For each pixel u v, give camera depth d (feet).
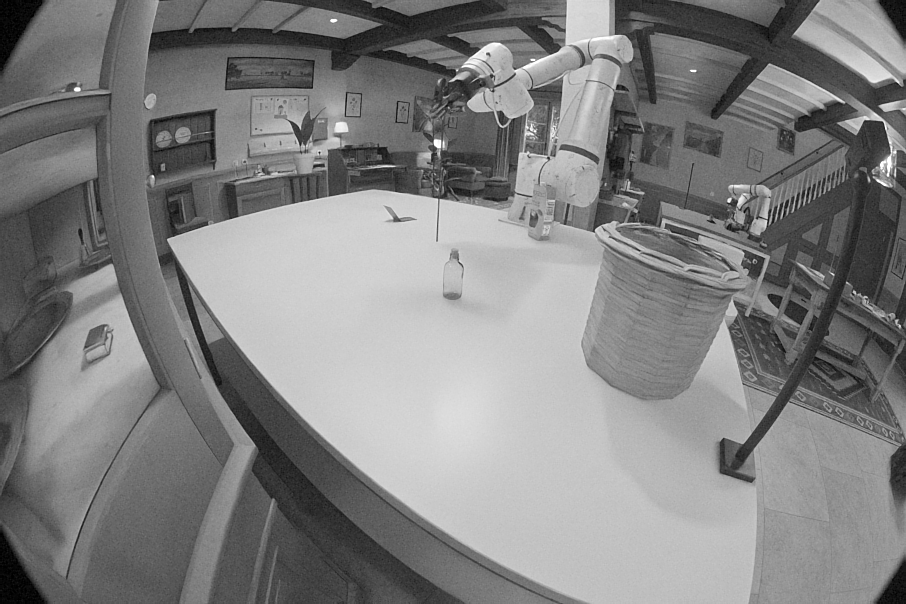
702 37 4.885
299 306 1.907
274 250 2.827
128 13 0.177
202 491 0.638
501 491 0.932
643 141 17.141
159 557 0.346
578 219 8.108
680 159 16.178
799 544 1.655
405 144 18.485
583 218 8.018
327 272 2.407
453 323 1.865
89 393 0.515
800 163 10.770
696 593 0.489
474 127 23.673
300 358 1.458
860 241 7.405
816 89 4.105
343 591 1.705
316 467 2.771
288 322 1.731
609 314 1.386
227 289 2.038
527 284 2.437
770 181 12.752
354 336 1.672
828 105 4.317
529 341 1.745
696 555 0.615
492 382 1.430
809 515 1.975
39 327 0.626
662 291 1.135
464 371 1.488
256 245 2.957
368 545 2.689
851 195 7.141
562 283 2.508
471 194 21.802
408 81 16.555
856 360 4.816
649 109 16.031
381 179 15.825
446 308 2.019
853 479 1.925
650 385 1.288
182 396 0.644
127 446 0.402
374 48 10.885
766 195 7.517
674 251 1.600
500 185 20.461
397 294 2.146
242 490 0.781
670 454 1.029
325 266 2.515
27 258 0.820
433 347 1.642
